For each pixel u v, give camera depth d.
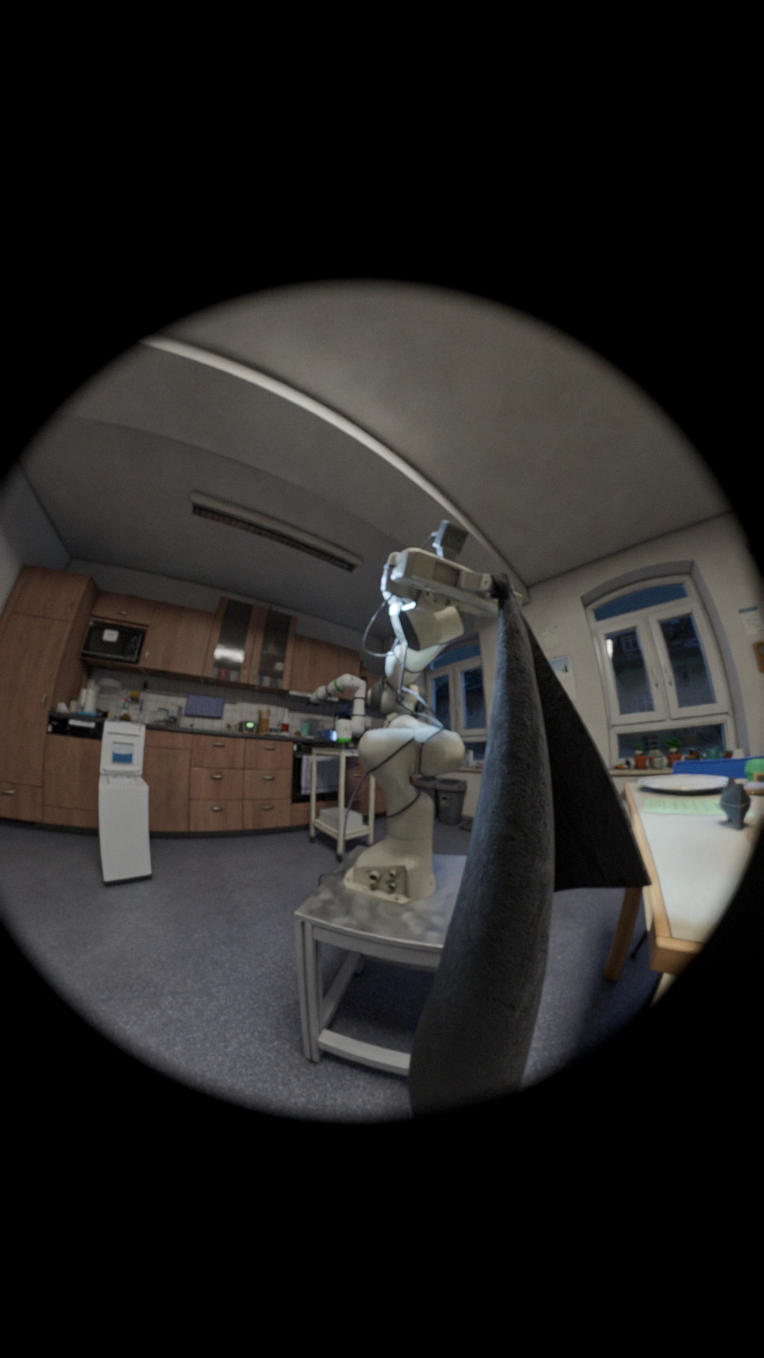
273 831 2.005
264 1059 0.248
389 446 1.025
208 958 0.554
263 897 1.033
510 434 0.817
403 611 0.431
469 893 0.166
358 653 3.066
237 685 2.299
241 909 0.897
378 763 0.499
